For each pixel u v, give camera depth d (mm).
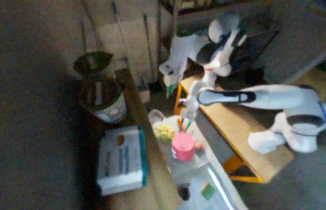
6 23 204
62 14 490
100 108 239
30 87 208
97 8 1180
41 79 241
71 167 240
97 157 260
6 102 161
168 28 1624
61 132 246
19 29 229
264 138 884
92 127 327
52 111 241
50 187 181
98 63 312
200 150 975
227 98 554
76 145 281
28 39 244
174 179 864
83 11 1024
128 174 240
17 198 137
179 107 2190
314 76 2619
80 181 252
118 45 1543
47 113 226
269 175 893
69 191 214
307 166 1674
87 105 243
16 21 228
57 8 458
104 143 273
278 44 2038
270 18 1804
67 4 613
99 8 1186
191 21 1670
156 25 1531
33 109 199
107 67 306
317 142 1318
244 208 782
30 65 225
